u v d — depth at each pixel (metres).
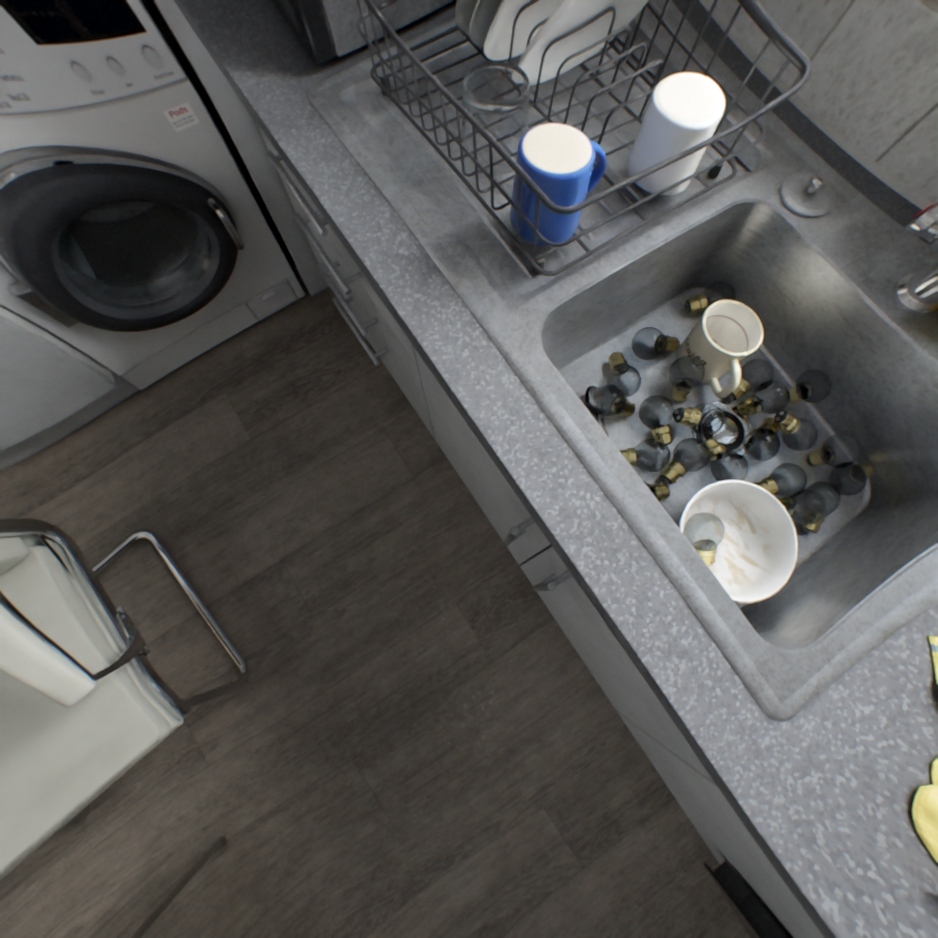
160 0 0.773
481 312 0.542
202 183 1.032
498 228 0.580
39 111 0.846
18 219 0.897
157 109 0.896
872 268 0.563
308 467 1.442
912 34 0.556
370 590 1.353
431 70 0.650
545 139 0.464
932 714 0.443
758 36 0.637
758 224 0.616
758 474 0.676
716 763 0.431
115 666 0.791
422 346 0.536
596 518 0.488
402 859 1.184
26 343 1.079
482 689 1.290
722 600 0.466
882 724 0.440
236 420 1.478
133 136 0.908
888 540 0.542
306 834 1.197
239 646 1.315
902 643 0.458
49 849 1.203
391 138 0.616
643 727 0.923
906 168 0.583
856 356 0.600
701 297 0.715
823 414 0.691
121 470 1.438
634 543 0.482
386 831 1.201
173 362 1.469
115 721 0.835
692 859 1.185
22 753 0.819
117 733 0.833
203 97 1.370
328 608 1.341
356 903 1.160
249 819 1.205
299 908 1.158
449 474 1.437
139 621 1.328
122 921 1.167
